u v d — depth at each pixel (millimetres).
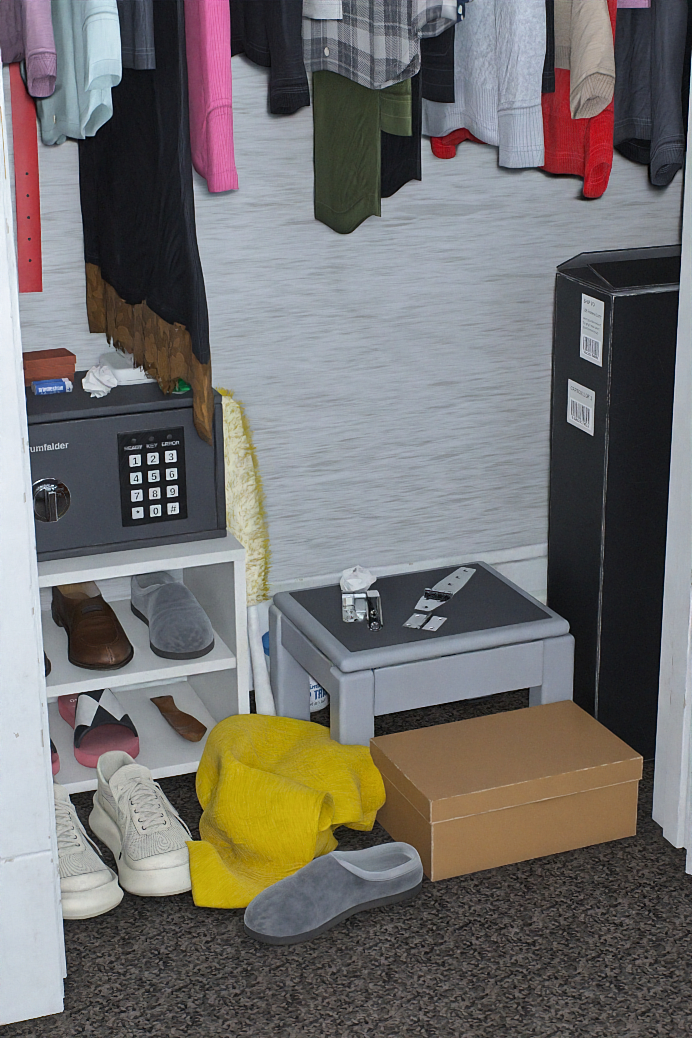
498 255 2697
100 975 2030
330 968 2038
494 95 2037
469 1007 1964
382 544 2779
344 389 2675
